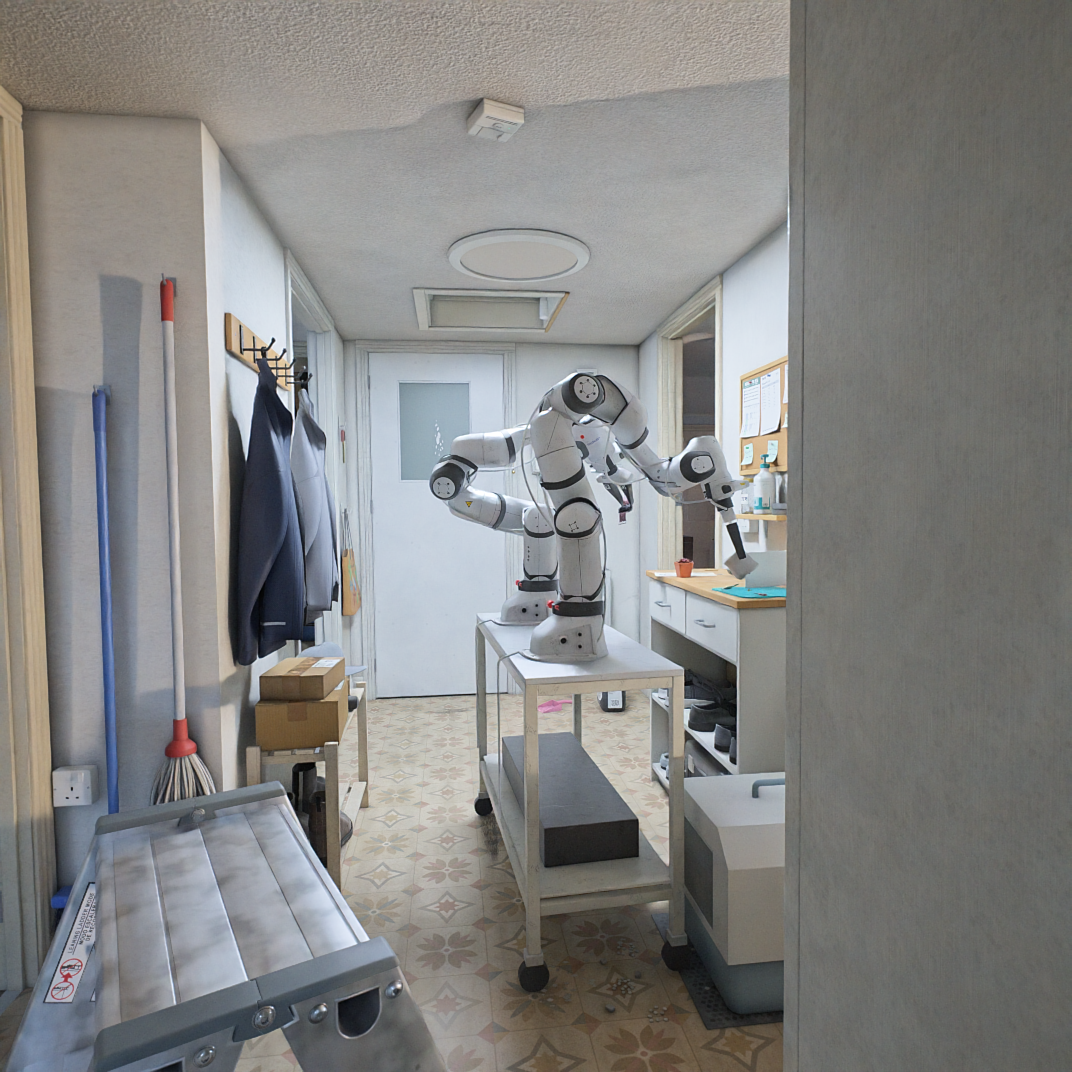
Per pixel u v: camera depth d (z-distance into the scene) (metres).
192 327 1.744
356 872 2.197
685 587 2.389
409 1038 0.567
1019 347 0.220
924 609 0.266
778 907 1.543
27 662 1.655
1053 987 0.211
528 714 1.608
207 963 0.579
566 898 1.664
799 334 0.356
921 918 0.271
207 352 1.751
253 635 1.903
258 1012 0.502
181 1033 0.478
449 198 2.184
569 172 2.021
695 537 5.713
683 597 2.442
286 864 0.738
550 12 1.361
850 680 0.316
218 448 1.813
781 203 2.247
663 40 1.447
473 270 2.806
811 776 0.352
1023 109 0.217
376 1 1.326
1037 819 0.216
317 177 2.035
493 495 2.323
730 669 2.853
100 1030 0.511
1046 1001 0.214
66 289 1.705
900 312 0.277
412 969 1.736
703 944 1.730
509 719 3.740
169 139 1.718
